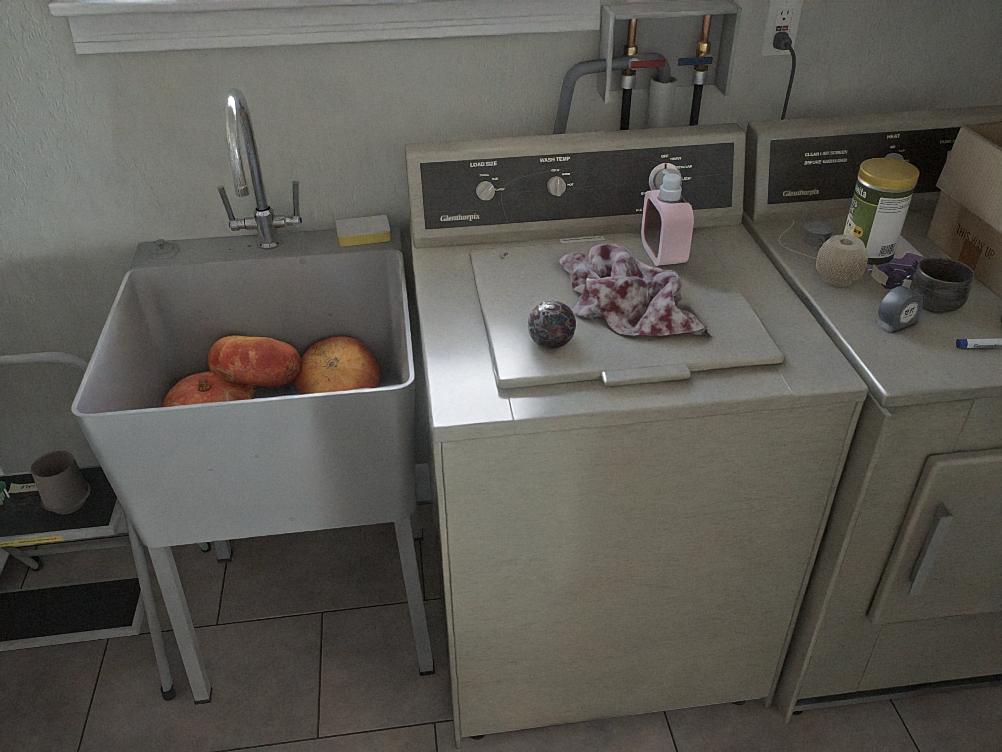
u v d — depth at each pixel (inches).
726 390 53.59
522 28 67.23
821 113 75.73
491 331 57.56
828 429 55.58
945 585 64.46
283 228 75.28
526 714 70.32
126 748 73.80
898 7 71.12
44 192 70.64
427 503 96.25
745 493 58.13
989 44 74.10
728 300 60.31
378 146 72.07
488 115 71.77
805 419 54.77
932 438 56.56
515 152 66.57
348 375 72.44
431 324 59.70
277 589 86.92
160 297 72.19
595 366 54.36
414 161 65.84
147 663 80.34
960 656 72.80
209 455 59.10
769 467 56.94
